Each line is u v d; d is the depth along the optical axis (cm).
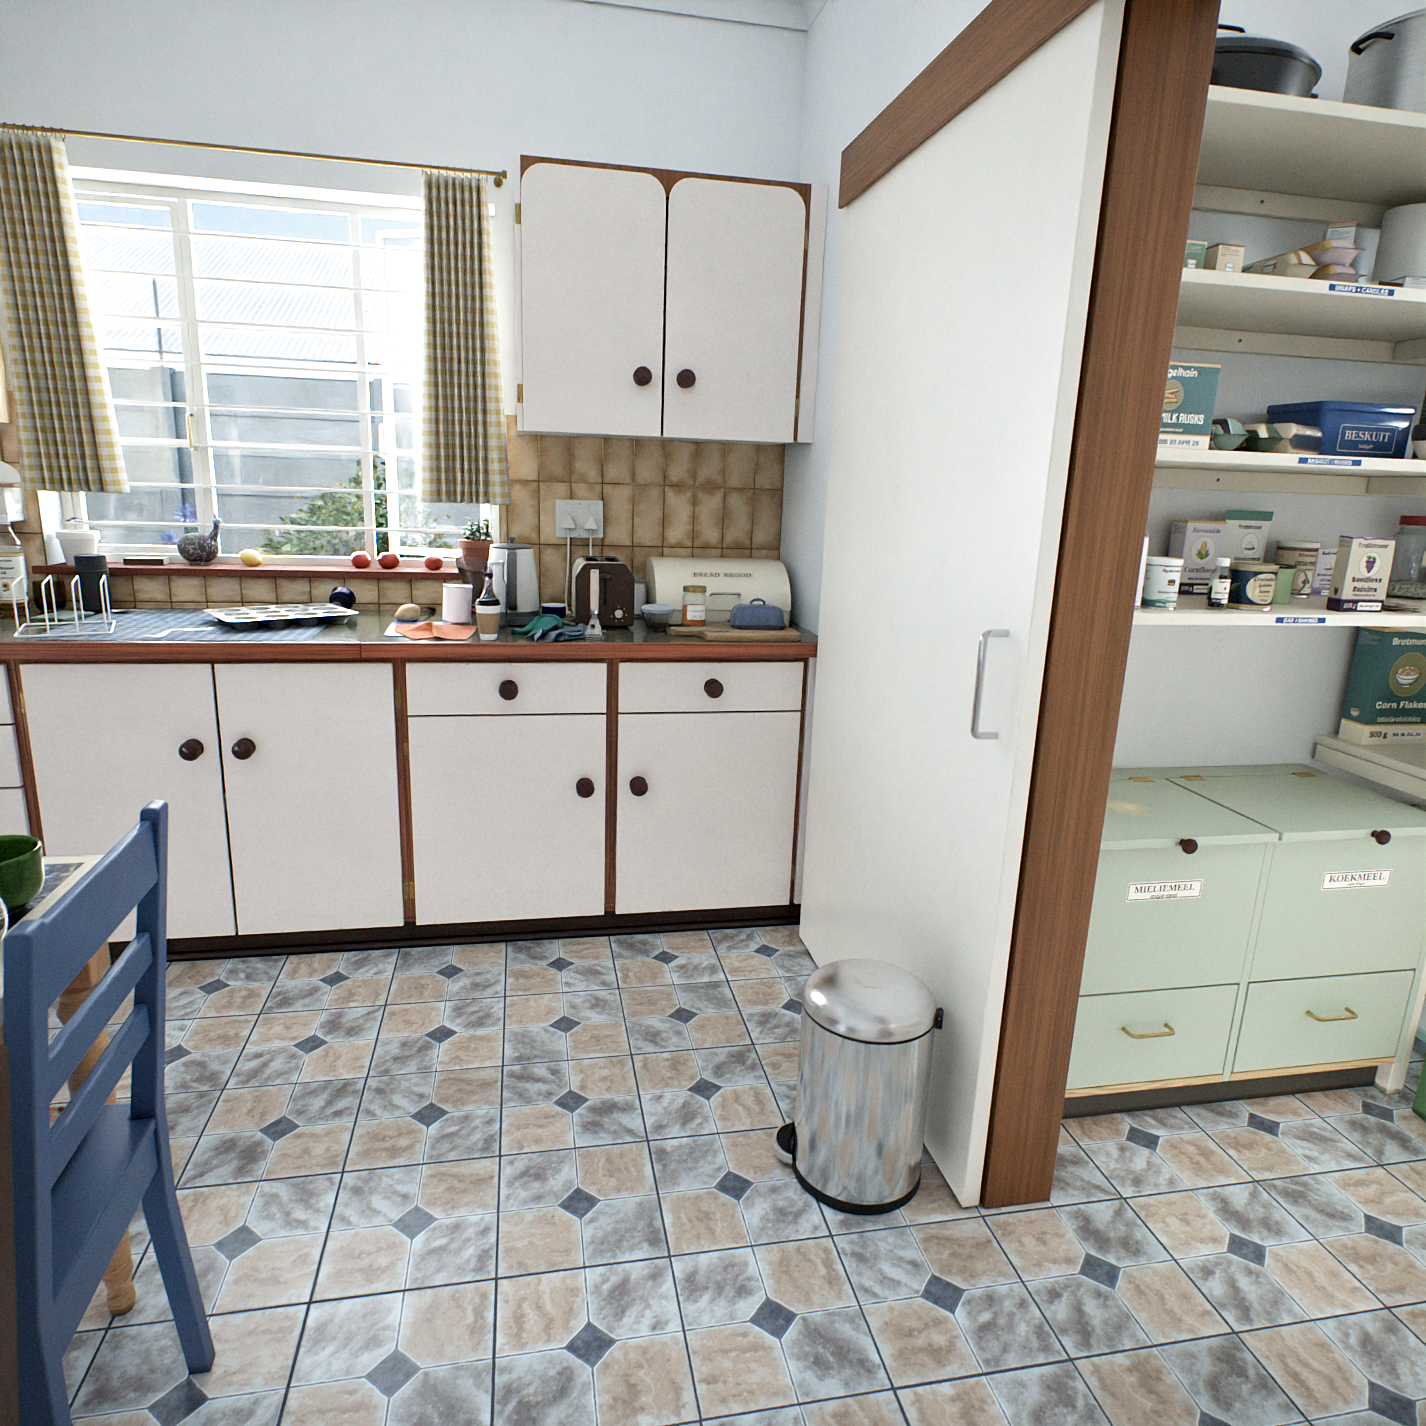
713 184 253.8
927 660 189.0
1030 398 149.8
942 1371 144.7
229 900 249.5
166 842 123.2
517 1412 136.0
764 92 280.8
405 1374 141.1
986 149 162.9
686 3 269.9
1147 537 176.2
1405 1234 175.2
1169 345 143.8
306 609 268.5
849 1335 150.2
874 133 209.7
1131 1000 193.3
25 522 269.4
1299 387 213.9
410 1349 145.1
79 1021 102.7
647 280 256.3
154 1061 127.2
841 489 238.6
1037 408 147.8
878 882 216.6
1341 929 199.8
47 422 257.9
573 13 266.3
